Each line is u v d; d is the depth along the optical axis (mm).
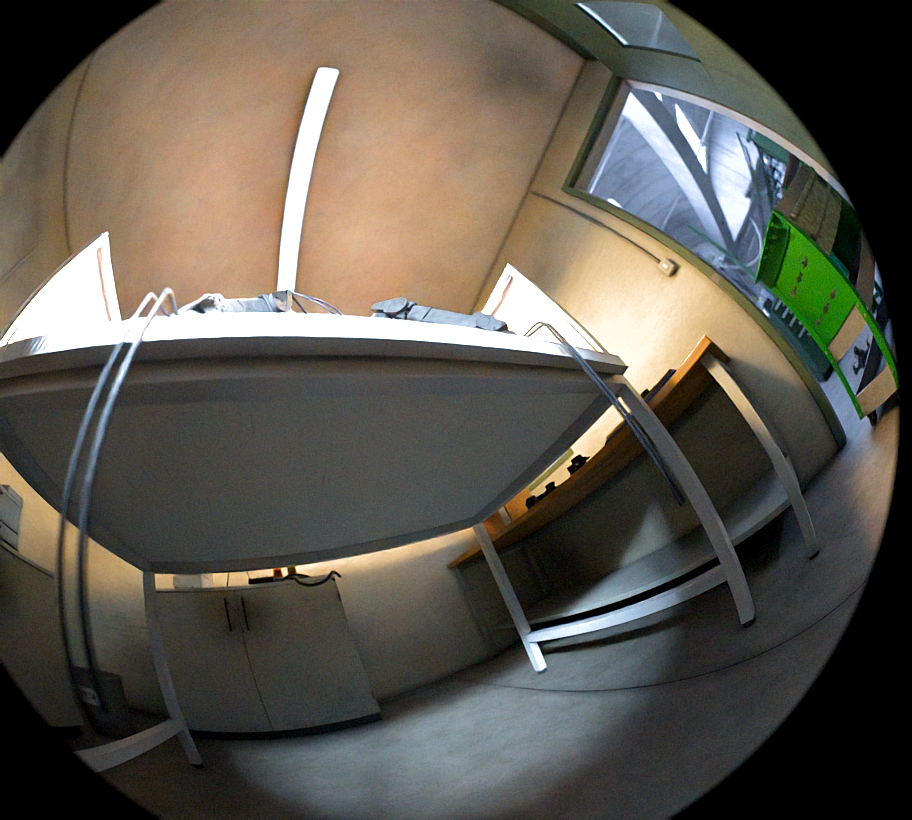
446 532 1239
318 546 977
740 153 1911
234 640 895
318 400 429
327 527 846
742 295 673
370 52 767
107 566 1046
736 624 298
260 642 936
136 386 243
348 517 829
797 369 464
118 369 238
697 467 1005
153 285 1399
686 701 204
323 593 1194
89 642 52
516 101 1166
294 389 343
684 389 716
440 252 2060
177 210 1134
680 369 614
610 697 428
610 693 448
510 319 1137
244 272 1663
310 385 348
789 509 454
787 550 310
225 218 1331
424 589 1741
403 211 1722
